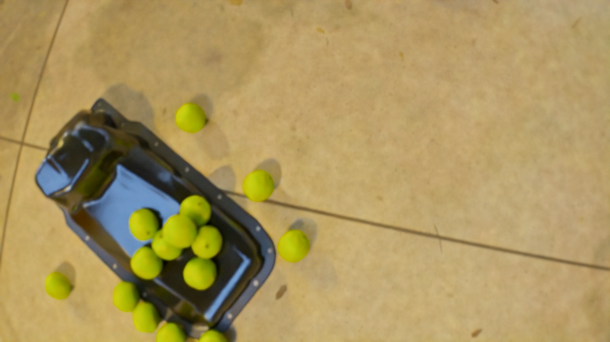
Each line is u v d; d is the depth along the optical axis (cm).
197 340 118.2
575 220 114.6
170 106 127.1
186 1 131.1
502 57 121.9
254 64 126.8
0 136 131.0
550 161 117.3
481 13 124.0
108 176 113.9
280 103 124.8
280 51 126.7
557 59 120.7
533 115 119.2
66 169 108.3
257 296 118.6
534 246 114.8
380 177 120.3
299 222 120.3
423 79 122.7
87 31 132.7
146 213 110.7
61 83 131.1
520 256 114.8
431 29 124.4
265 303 118.2
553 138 118.0
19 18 136.4
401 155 120.6
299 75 125.4
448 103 121.4
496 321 113.1
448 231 117.1
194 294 113.8
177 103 127.0
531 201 116.4
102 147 110.4
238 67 127.0
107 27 132.2
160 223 116.3
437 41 123.8
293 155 122.7
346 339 115.5
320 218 120.0
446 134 120.4
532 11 123.0
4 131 130.9
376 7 126.4
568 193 115.8
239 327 117.9
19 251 125.3
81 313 121.4
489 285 114.5
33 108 130.9
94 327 120.6
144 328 113.4
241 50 127.6
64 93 130.5
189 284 109.1
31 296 123.2
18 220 126.5
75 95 130.1
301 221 120.3
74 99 129.9
